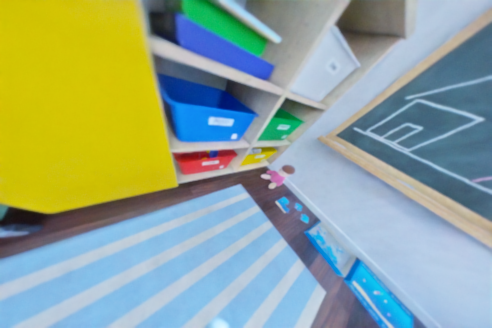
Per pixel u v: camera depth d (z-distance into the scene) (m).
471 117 0.323
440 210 0.355
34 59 0.133
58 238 0.363
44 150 0.212
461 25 0.308
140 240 0.416
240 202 0.663
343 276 0.522
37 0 0.109
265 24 0.341
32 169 0.231
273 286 0.438
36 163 0.225
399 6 0.274
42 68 0.140
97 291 0.315
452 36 0.320
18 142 0.188
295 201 0.813
